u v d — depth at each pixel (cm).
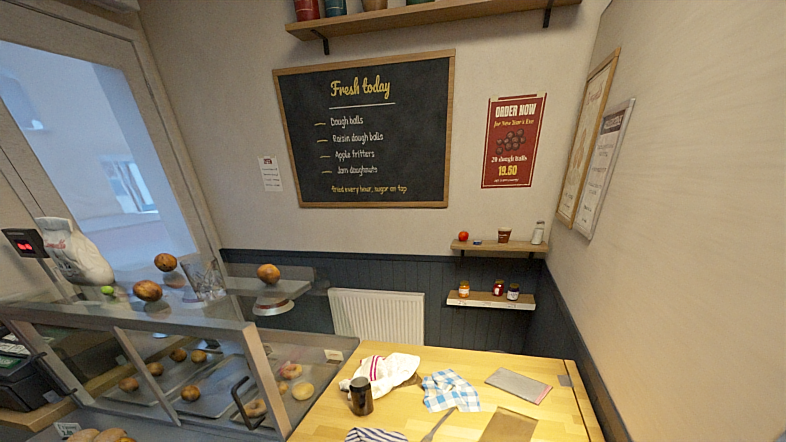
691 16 67.2
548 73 152.5
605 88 114.3
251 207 230.2
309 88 178.7
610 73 111.7
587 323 107.5
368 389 86.9
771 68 45.1
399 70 164.5
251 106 192.2
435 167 185.9
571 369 109.9
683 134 64.8
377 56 164.4
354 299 243.0
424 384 99.0
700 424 50.2
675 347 58.9
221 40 176.8
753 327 42.8
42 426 96.8
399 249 221.1
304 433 87.1
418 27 154.3
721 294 49.2
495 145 173.6
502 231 184.6
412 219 207.2
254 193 223.5
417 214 204.7
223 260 259.3
